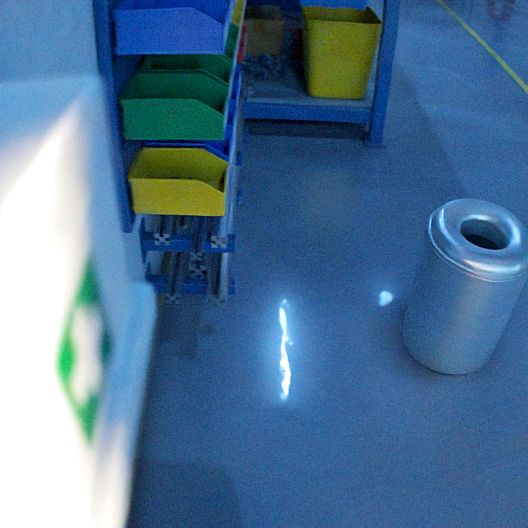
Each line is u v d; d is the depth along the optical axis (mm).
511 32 3637
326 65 1973
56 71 604
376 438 1153
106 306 200
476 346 1210
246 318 1411
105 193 194
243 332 1375
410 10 3753
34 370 129
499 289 1085
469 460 1103
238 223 1699
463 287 1105
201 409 1200
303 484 1068
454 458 1109
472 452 1118
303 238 1655
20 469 102
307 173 1921
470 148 2130
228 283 1257
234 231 1161
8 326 114
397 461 1108
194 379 1262
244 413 1197
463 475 1075
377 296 1482
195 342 1345
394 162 2005
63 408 149
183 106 834
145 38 755
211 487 1055
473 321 1153
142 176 1009
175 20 738
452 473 1080
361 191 1851
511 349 1344
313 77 2016
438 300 1173
